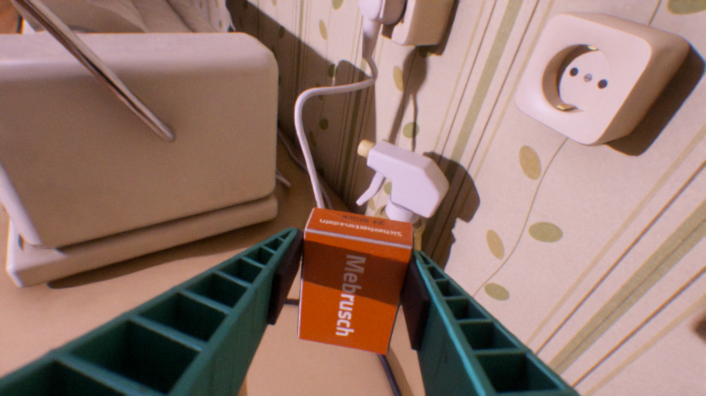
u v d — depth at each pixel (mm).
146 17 509
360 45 451
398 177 336
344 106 514
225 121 374
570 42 212
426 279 86
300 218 527
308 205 552
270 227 503
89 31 350
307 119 621
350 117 507
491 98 315
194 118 355
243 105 374
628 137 237
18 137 288
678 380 245
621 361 274
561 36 215
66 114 296
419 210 342
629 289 257
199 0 1012
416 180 328
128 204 371
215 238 472
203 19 565
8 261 353
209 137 375
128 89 288
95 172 335
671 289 236
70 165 320
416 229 367
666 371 250
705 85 201
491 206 341
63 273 377
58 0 324
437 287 82
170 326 58
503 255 342
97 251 384
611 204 254
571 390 51
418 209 342
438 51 351
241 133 392
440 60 352
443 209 395
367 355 380
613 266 263
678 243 228
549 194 291
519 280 334
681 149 216
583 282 284
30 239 344
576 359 304
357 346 119
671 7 205
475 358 55
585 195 268
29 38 300
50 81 280
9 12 517
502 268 347
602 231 264
